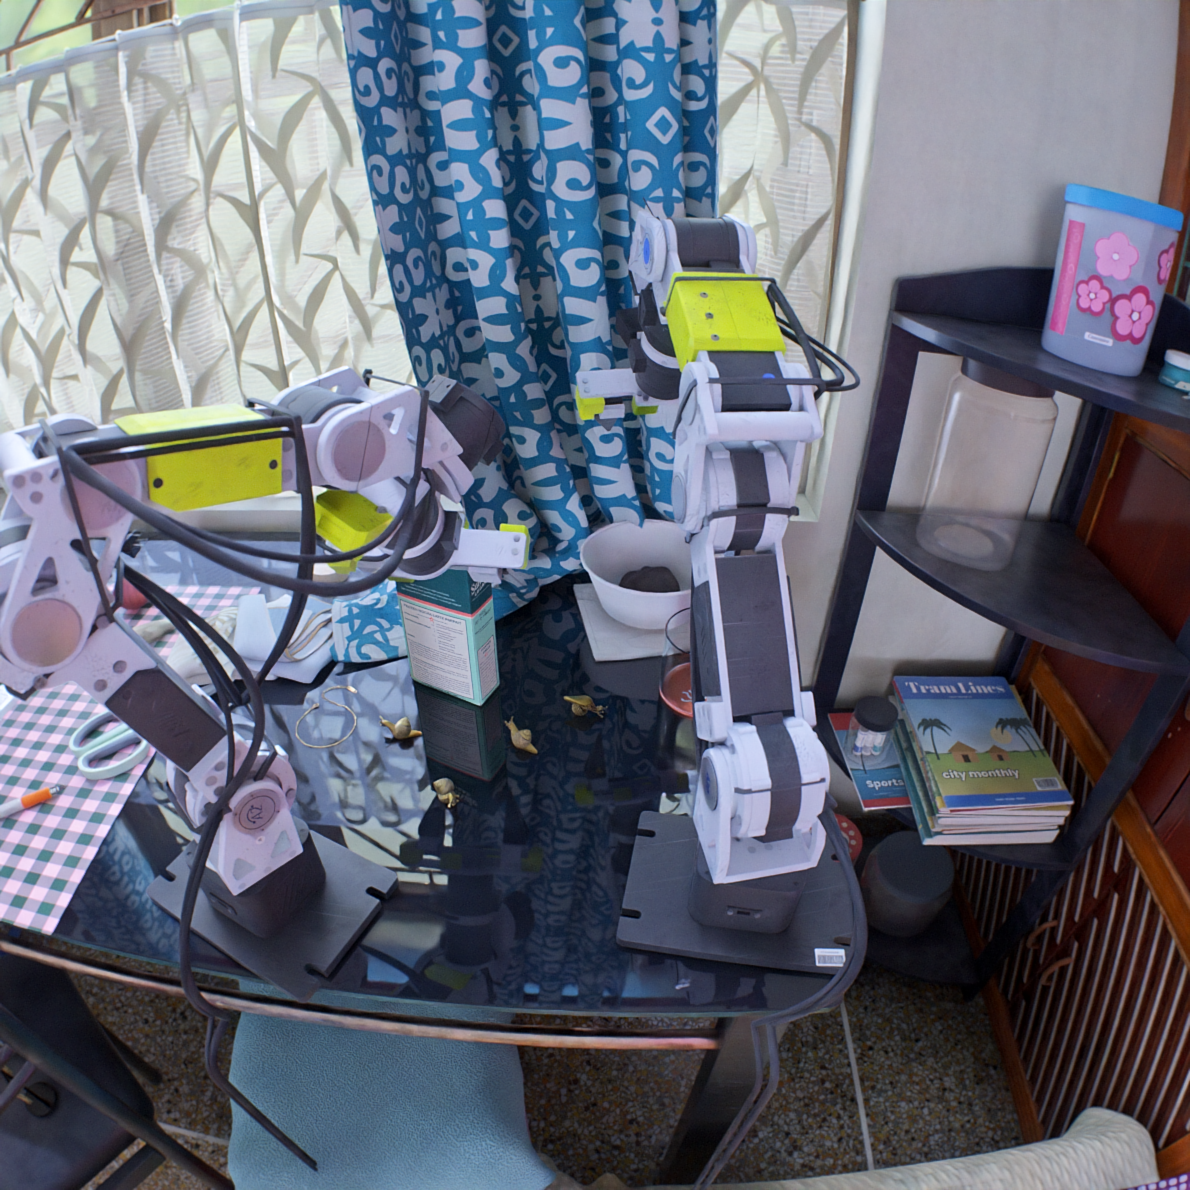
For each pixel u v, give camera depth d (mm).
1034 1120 893
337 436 393
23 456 283
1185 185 669
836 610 1076
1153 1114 639
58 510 290
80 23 704
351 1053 686
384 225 668
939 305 814
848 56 759
